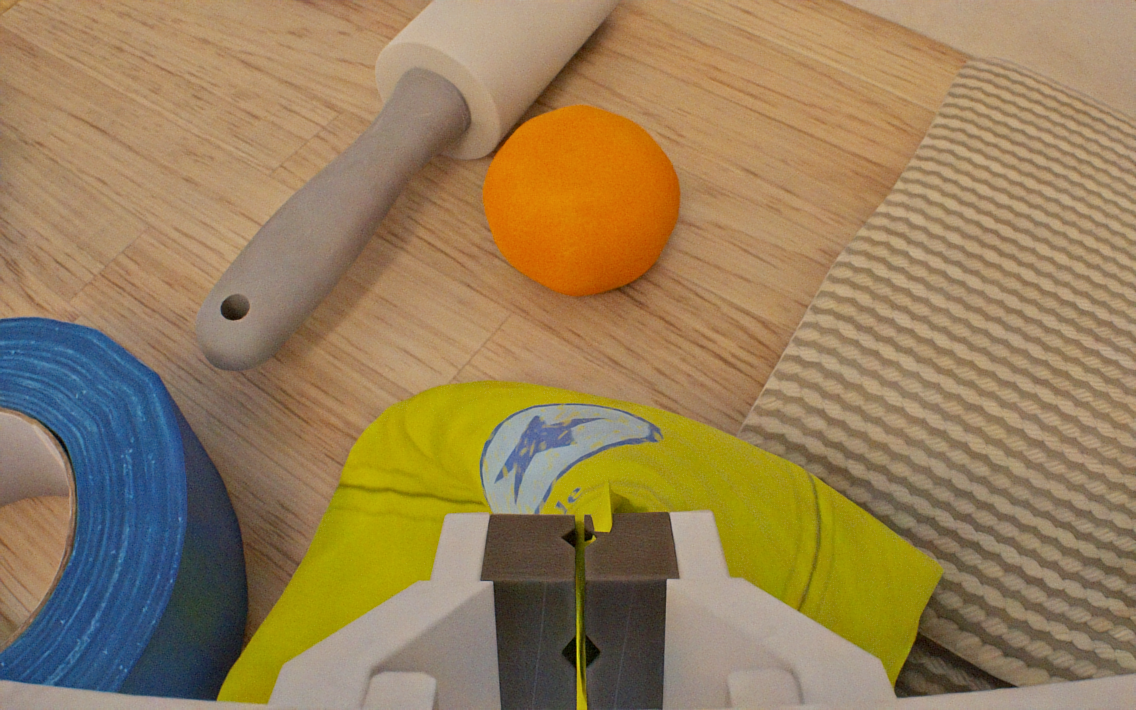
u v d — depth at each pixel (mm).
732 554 145
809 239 351
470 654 100
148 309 334
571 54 380
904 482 248
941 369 267
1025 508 243
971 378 265
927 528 240
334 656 87
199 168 373
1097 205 301
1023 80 335
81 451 245
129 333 329
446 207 359
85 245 352
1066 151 314
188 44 417
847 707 71
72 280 342
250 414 311
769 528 162
